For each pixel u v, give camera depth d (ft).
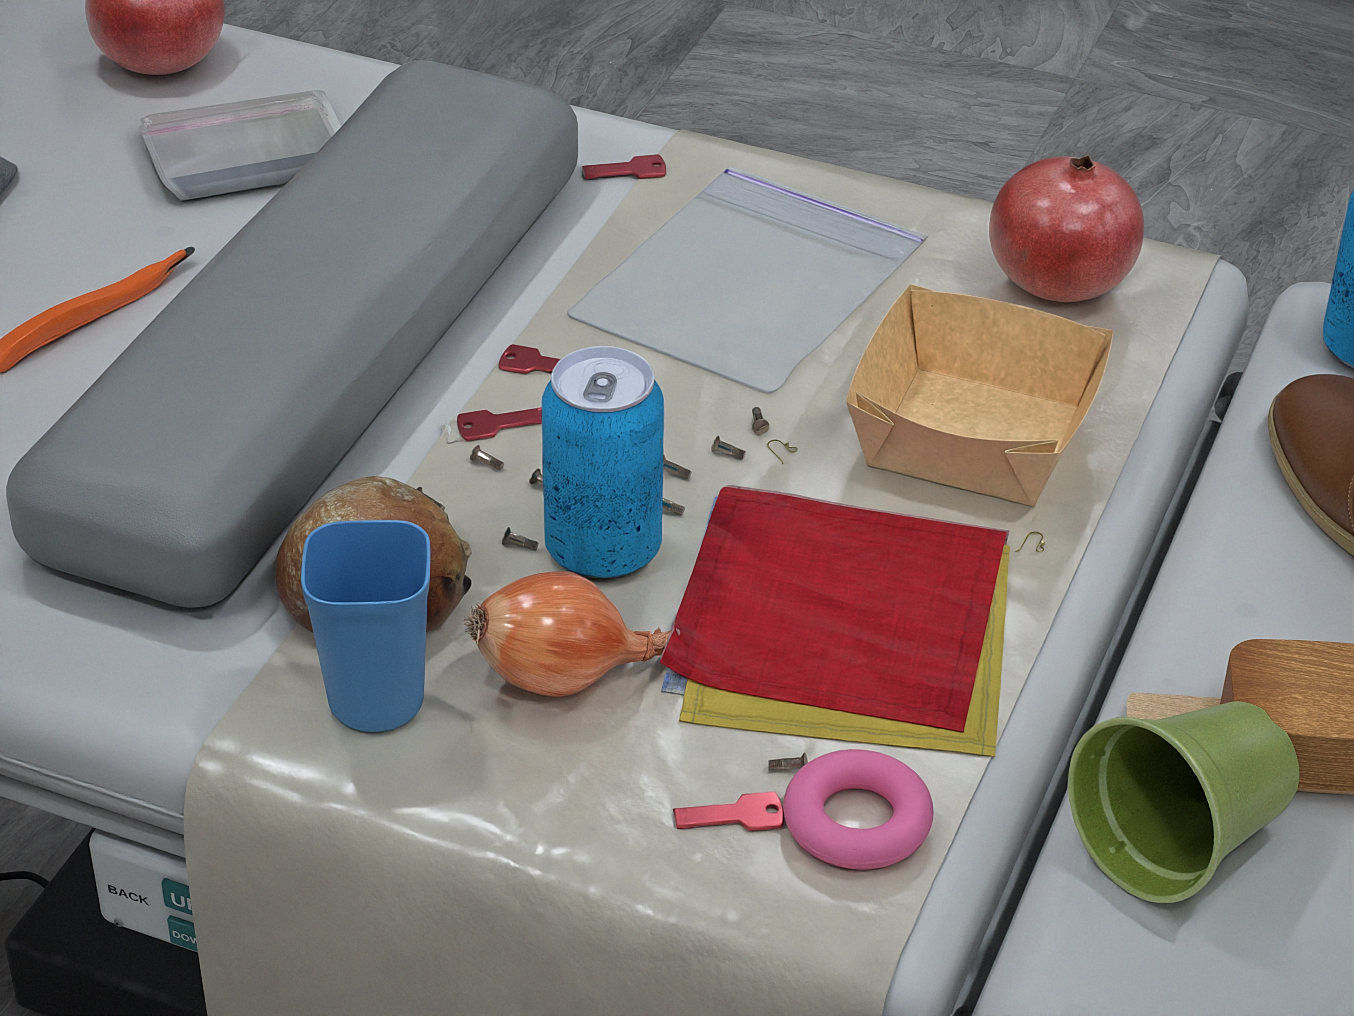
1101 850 4.509
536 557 5.073
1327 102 10.142
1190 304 5.702
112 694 4.792
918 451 5.183
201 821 4.697
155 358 5.103
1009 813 4.645
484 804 4.592
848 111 10.056
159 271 5.693
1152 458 5.344
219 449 4.906
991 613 4.956
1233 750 4.389
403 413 5.400
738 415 5.400
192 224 5.885
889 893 4.456
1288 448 5.231
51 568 5.040
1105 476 5.273
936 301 5.429
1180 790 4.607
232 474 4.883
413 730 4.727
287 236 5.403
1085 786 4.517
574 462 4.829
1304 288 5.771
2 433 5.338
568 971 4.537
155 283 5.691
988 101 10.119
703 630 4.895
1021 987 4.326
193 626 4.927
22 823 7.323
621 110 10.043
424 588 4.513
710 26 10.504
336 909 4.676
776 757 4.689
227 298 5.243
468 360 5.532
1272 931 4.411
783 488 5.227
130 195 5.966
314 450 5.063
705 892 4.455
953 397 5.447
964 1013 4.567
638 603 4.979
